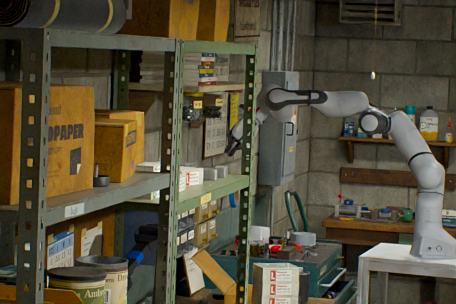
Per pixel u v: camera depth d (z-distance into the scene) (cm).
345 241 732.3
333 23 789.1
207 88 431.5
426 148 546.5
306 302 507.6
